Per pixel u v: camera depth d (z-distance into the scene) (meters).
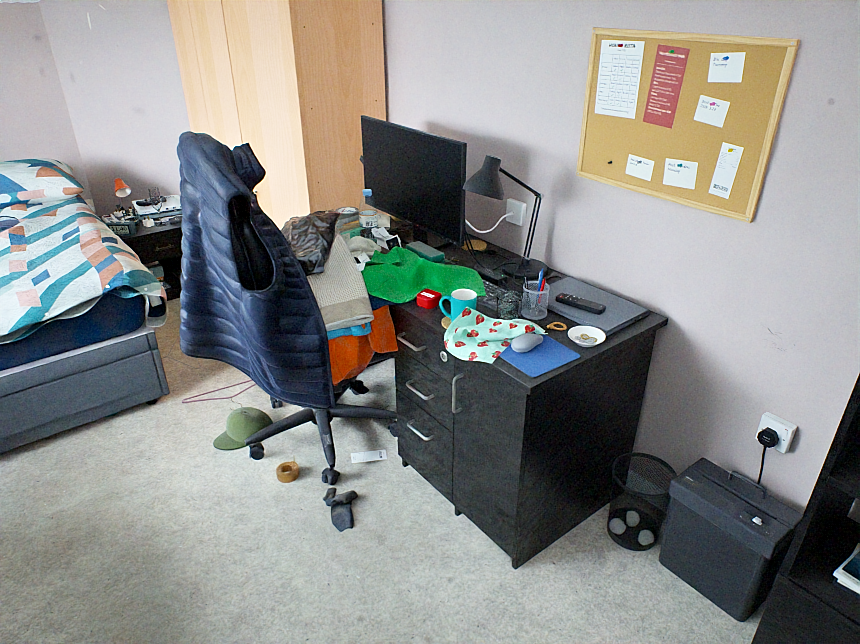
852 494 1.288
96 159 3.919
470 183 1.943
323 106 2.619
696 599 1.896
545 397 1.708
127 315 2.536
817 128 1.471
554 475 1.913
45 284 2.351
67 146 3.857
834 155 1.460
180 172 1.961
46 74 3.652
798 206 1.557
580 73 1.952
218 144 1.812
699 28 1.620
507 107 2.243
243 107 2.704
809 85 1.458
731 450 1.925
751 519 1.716
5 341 2.230
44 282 2.366
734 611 1.823
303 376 1.974
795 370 1.689
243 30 2.529
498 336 1.794
